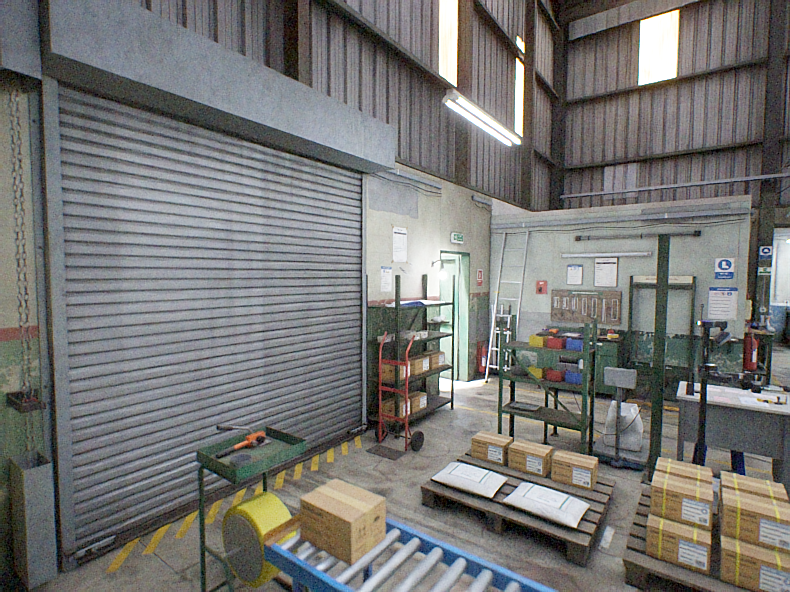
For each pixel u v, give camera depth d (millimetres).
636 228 6046
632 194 9937
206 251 3132
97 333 2584
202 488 2123
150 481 2869
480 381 6910
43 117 2318
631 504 3237
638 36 9736
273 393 3670
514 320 4322
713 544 2537
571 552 2579
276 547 1748
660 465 2789
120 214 2660
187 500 3083
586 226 6436
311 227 3949
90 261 2540
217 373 3237
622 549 2707
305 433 3987
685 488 2491
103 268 2610
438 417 5169
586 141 10487
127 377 2729
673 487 2502
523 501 2853
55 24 2070
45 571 2250
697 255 5640
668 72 9431
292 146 3588
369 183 4688
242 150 3336
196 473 3134
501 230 7237
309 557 1733
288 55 3717
